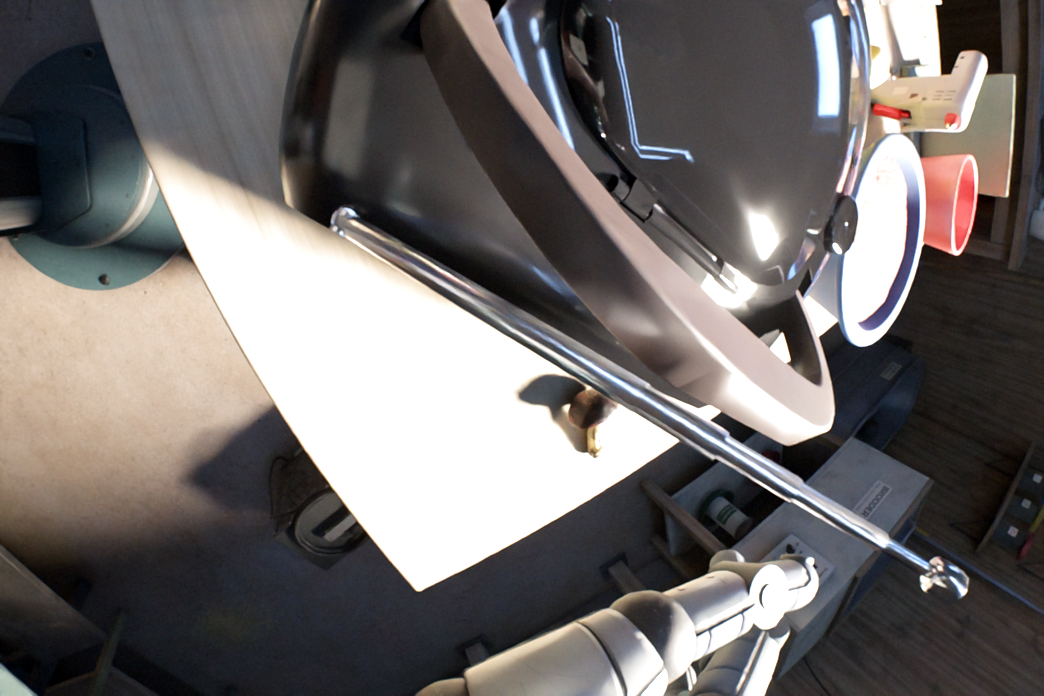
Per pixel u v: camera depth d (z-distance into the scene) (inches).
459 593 57.88
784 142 4.92
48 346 27.72
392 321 8.69
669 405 2.50
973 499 57.18
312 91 3.97
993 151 12.30
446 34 3.03
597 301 2.84
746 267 5.70
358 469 9.38
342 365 8.53
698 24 4.00
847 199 6.69
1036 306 48.65
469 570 57.03
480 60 2.77
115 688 30.58
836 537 44.41
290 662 49.72
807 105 4.91
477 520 11.30
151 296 31.37
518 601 63.94
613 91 4.07
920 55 14.52
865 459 52.19
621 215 2.81
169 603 39.52
